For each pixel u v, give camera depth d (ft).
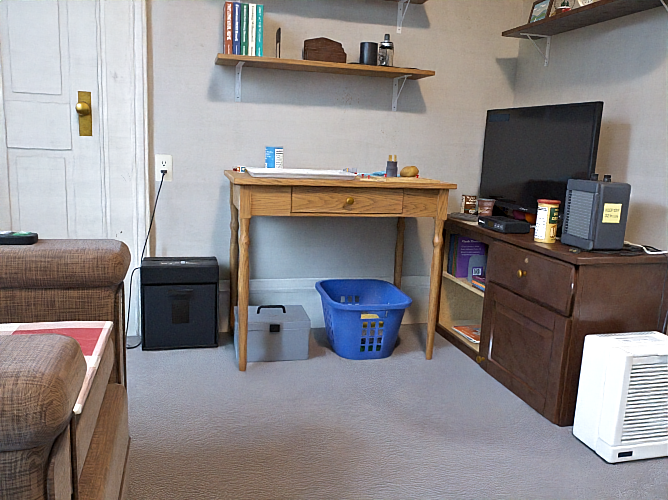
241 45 7.440
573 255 5.771
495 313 7.205
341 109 8.443
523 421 6.140
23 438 1.884
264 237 8.511
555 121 7.103
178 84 7.800
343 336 7.574
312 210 6.961
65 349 2.182
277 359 7.494
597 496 4.855
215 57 7.856
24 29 7.311
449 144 8.989
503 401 6.606
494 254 7.165
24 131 7.517
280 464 5.126
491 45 8.856
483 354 7.441
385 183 7.036
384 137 8.694
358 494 4.738
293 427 5.797
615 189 5.870
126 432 3.957
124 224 7.915
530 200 7.612
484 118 9.058
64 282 3.908
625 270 5.876
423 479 4.992
